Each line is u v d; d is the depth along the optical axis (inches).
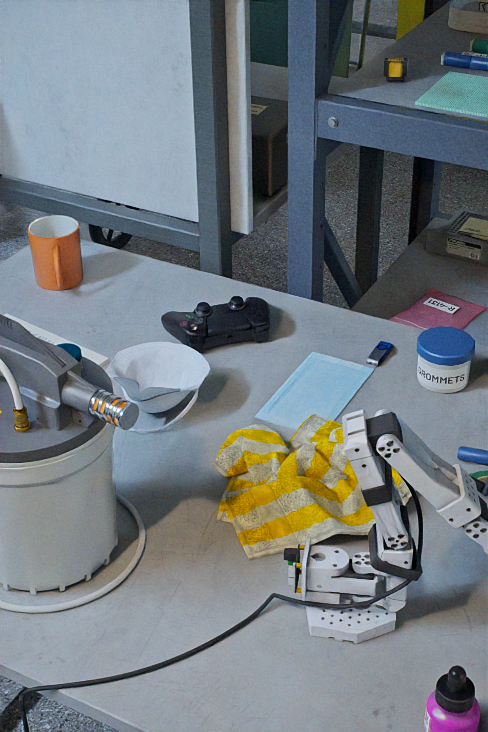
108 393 44.58
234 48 66.59
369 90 69.42
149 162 74.01
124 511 54.35
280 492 52.44
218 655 46.95
